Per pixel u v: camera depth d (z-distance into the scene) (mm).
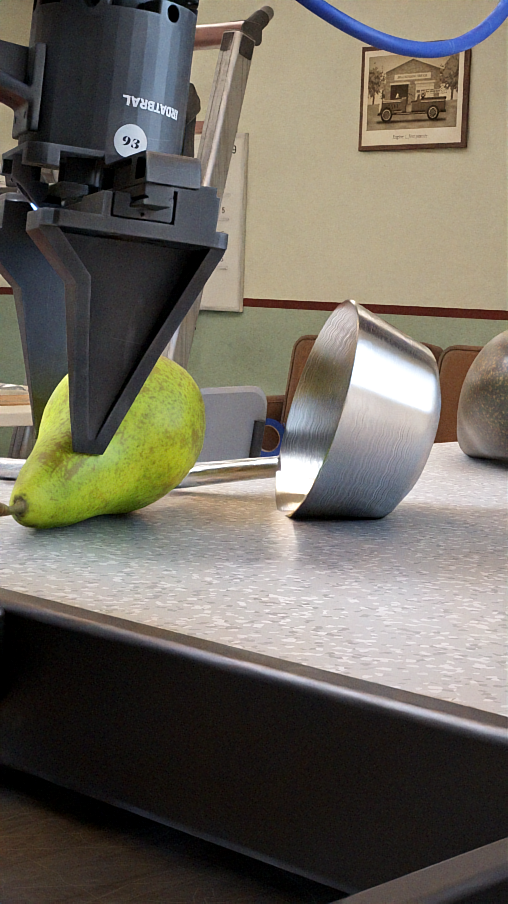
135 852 343
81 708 368
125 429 566
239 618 423
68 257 523
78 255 540
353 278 5472
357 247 5453
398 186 5320
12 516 543
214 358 5948
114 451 562
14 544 524
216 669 337
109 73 552
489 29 634
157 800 352
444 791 298
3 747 389
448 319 5208
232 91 3645
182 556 512
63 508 548
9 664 386
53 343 616
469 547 548
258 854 332
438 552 536
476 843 293
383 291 5386
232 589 462
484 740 291
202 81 5918
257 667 331
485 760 291
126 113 555
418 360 591
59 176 589
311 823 321
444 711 300
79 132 553
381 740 307
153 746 352
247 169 5780
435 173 5214
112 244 542
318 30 5523
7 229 612
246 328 5829
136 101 556
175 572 485
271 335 5746
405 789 304
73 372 543
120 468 564
